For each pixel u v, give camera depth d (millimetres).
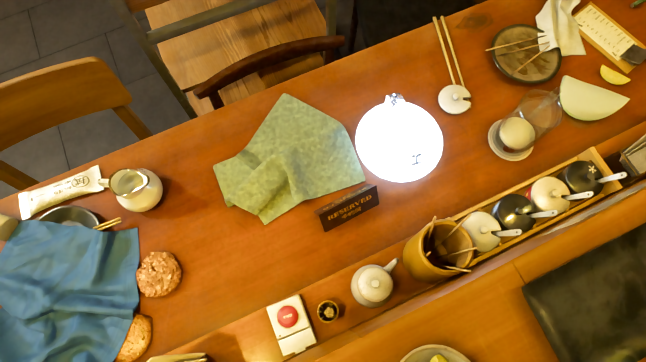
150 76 1751
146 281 738
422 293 667
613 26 934
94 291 732
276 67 1467
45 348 715
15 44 1809
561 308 421
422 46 921
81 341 710
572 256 450
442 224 628
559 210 706
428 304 435
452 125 859
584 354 407
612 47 916
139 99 1716
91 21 1846
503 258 535
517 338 423
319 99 879
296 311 691
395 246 751
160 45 1238
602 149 811
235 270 765
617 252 439
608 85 890
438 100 871
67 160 1629
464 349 420
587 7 952
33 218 797
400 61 909
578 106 840
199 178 823
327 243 781
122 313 713
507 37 914
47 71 808
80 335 698
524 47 910
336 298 722
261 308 717
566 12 946
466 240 621
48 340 714
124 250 775
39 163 1625
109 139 1658
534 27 914
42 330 708
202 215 799
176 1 1291
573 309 421
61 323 732
